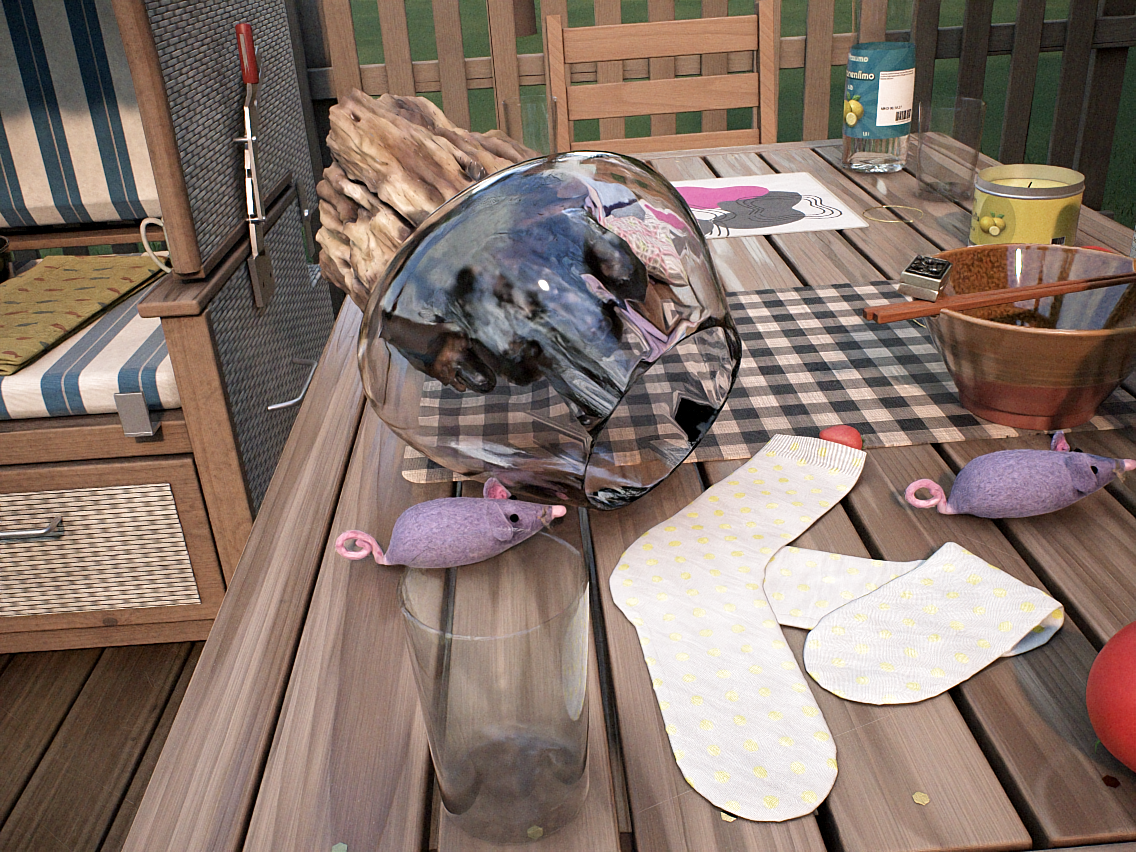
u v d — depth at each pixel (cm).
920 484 58.7
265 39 183.0
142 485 150.3
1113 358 62.3
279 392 175.2
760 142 197.4
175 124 135.8
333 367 85.1
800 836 40.2
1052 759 42.9
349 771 44.6
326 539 62.4
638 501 63.3
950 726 44.9
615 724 149.8
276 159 185.1
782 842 40.0
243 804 43.4
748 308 91.2
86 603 159.0
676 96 194.1
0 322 163.5
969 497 58.3
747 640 50.5
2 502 150.7
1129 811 40.3
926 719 45.4
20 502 150.8
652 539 58.7
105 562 155.8
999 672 47.8
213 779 44.7
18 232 211.4
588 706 47.4
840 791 42.0
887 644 49.4
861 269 99.3
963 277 75.0
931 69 249.0
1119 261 71.8
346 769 44.7
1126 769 42.2
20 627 161.1
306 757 45.5
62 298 172.6
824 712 46.1
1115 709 39.2
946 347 67.7
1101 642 49.7
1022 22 244.9
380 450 71.3
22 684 165.4
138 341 158.0
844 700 46.7
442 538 56.1
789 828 40.5
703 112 251.8
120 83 192.3
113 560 155.7
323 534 62.2
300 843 41.3
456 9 239.7
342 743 46.2
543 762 44.4
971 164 133.3
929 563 54.5
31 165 197.8
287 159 192.9
